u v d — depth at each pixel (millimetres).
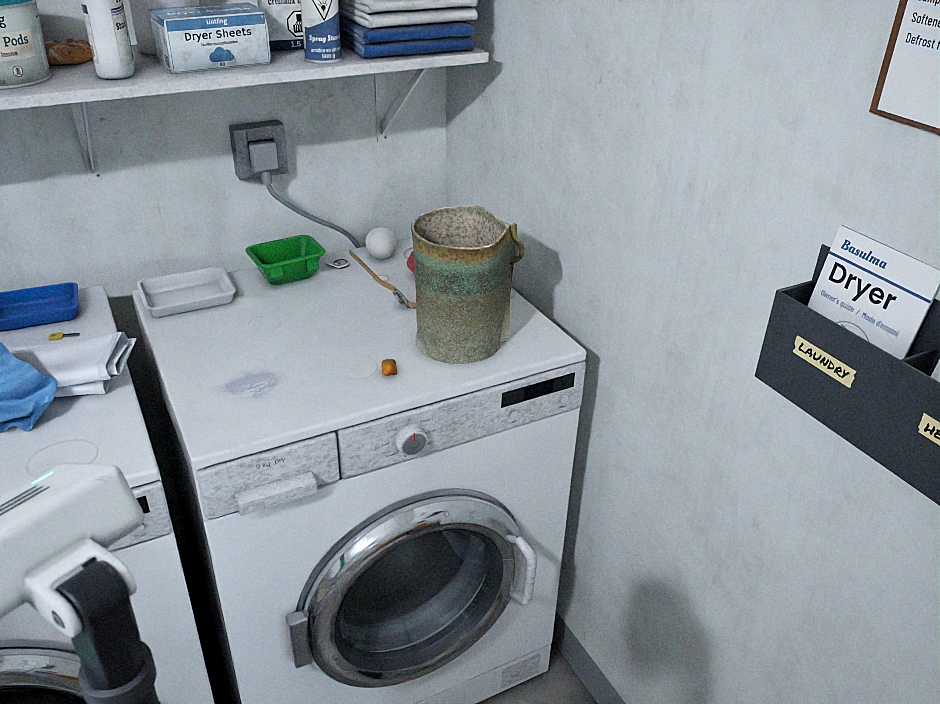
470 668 1755
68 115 1501
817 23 941
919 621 1008
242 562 1301
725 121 1103
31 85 1239
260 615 1378
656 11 1172
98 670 377
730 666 1379
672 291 1286
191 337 1439
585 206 1446
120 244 1660
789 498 1161
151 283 1565
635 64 1239
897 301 918
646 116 1244
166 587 1253
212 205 1709
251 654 1415
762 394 1161
